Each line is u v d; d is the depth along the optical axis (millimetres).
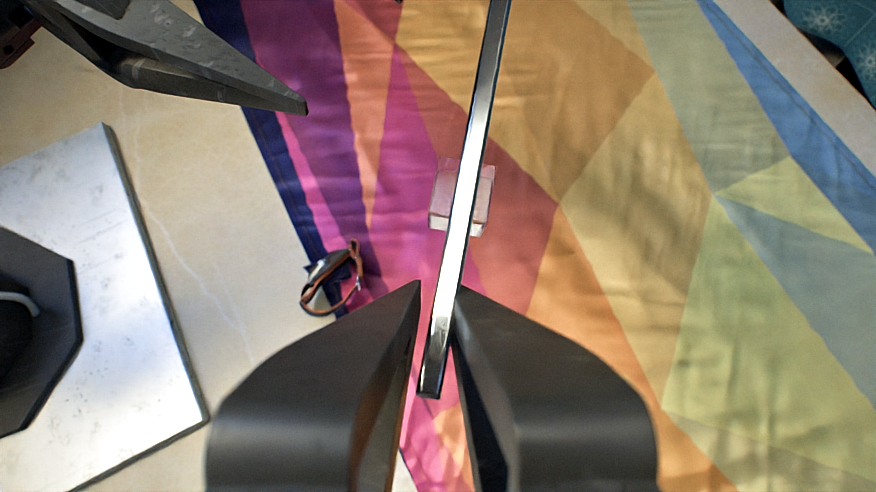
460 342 118
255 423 69
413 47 597
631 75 572
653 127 549
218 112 579
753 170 528
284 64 597
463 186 133
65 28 160
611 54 583
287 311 499
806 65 568
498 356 88
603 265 500
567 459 69
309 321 494
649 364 467
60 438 454
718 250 501
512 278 500
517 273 501
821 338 469
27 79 606
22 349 471
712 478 434
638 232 510
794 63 570
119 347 480
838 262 492
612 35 591
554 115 559
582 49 587
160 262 521
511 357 88
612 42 588
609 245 507
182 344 487
